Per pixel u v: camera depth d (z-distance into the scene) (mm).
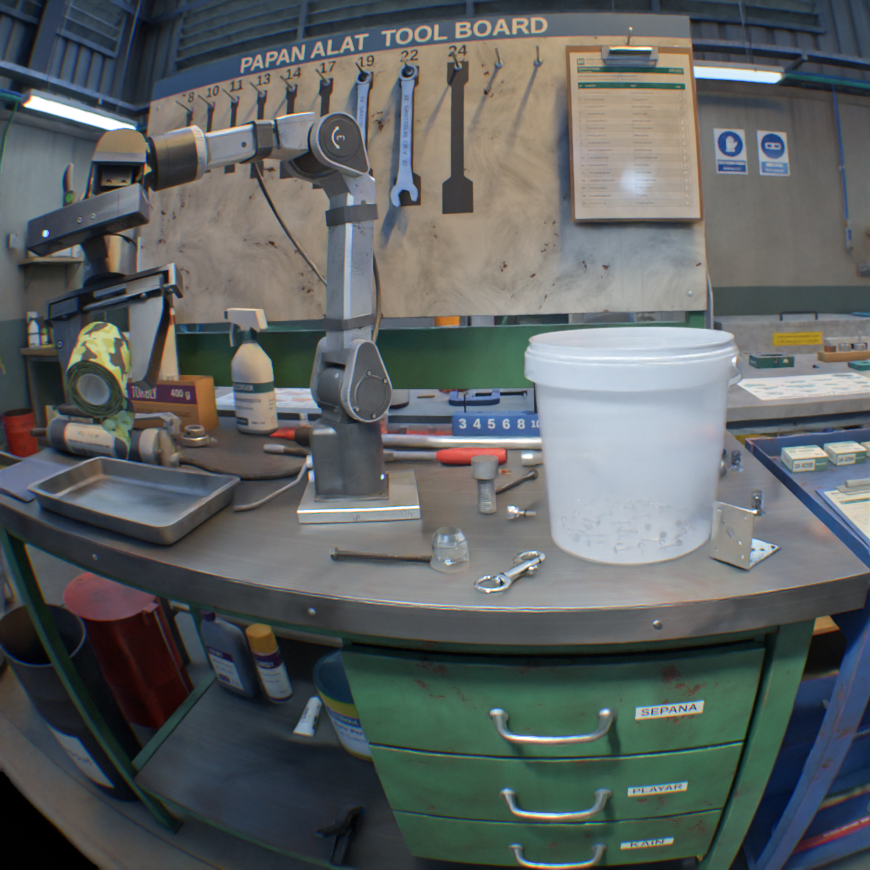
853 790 675
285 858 634
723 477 742
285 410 1193
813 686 910
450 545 507
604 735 501
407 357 1058
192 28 3869
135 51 3743
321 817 666
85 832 294
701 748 504
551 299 1025
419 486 745
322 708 1022
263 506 640
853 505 684
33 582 544
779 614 440
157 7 3840
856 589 437
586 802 511
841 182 3600
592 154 978
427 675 499
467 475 793
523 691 498
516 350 1053
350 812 648
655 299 1021
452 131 1007
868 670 465
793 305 3670
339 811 641
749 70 3135
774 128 3588
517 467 827
